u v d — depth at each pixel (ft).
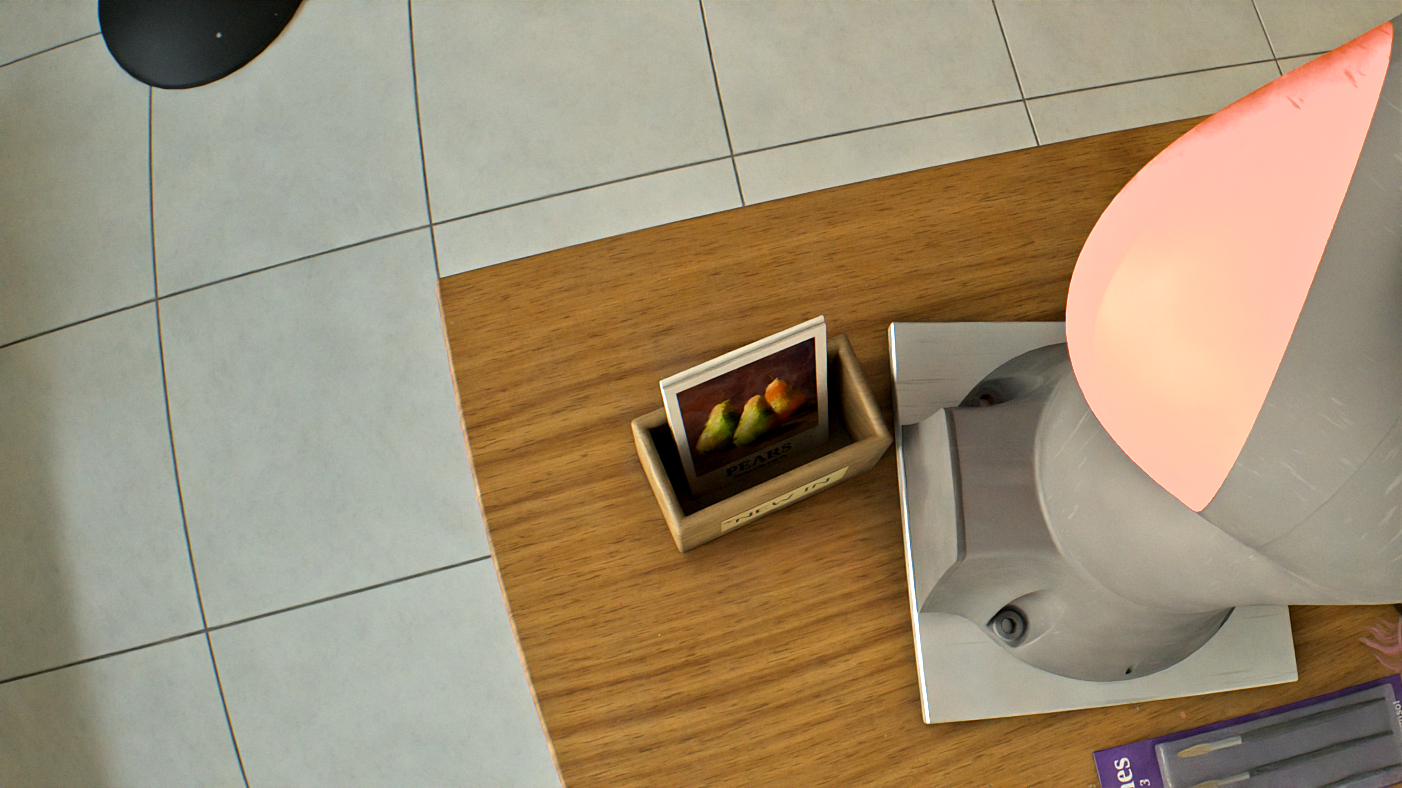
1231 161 1.624
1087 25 6.267
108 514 3.439
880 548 2.666
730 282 2.692
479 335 2.384
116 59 3.846
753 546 2.540
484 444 2.324
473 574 4.214
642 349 2.554
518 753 4.076
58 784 2.954
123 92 3.877
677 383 2.124
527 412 2.391
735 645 2.454
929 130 5.716
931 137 5.710
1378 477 1.601
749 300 2.701
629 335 2.549
